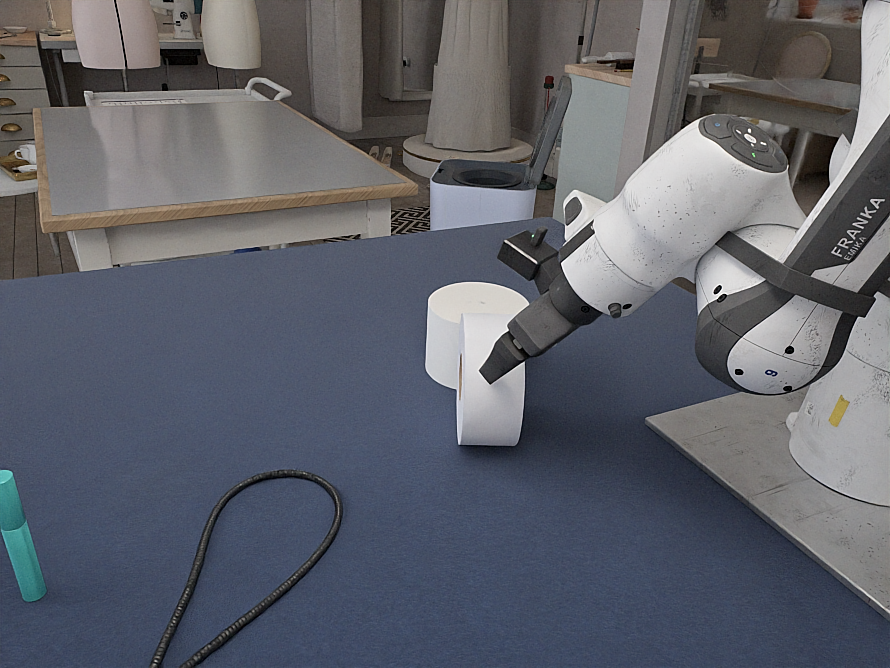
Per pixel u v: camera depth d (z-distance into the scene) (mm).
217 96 2913
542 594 616
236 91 2957
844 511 717
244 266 1243
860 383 711
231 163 1784
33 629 565
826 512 714
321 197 1594
